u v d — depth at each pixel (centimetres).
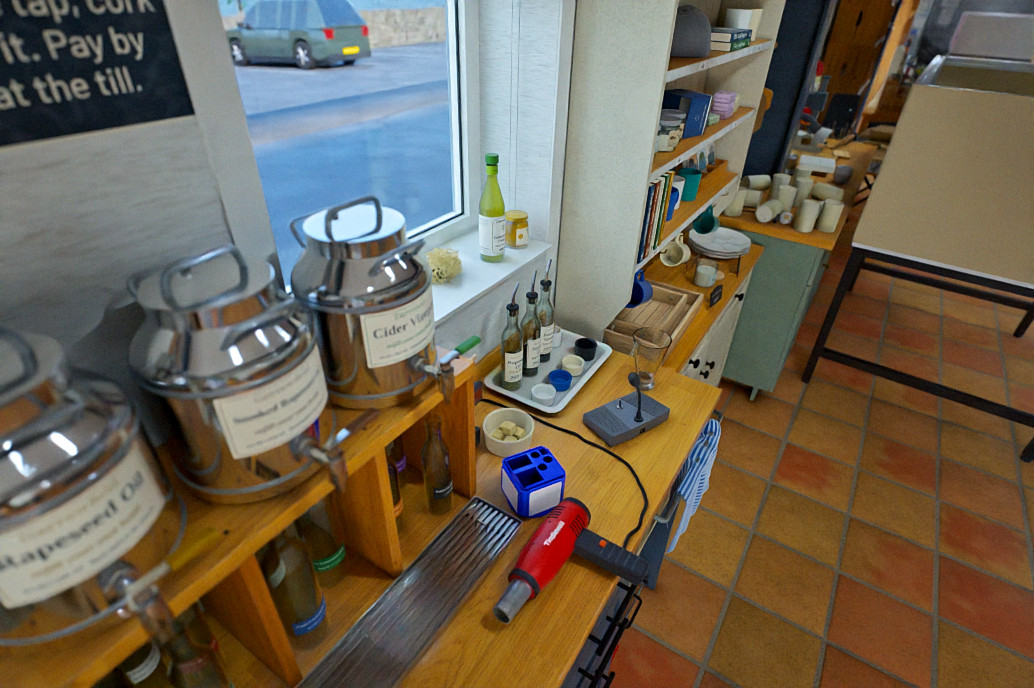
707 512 221.6
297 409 64.5
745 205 256.4
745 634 180.7
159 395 57.6
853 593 193.9
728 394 285.1
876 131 414.1
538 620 89.9
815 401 282.4
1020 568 204.2
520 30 128.0
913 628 184.0
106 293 63.7
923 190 226.8
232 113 68.3
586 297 160.7
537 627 89.0
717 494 229.5
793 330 252.1
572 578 96.4
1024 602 192.9
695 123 167.4
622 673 169.4
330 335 74.6
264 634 73.0
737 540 210.9
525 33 127.7
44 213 56.4
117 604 53.2
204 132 66.3
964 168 216.1
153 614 49.0
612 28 122.9
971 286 396.4
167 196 65.8
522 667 83.8
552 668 83.8
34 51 51.7
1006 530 218.4
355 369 77.3
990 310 367.6
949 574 201.3
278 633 73.4
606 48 125.6
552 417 131.2
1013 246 217.8
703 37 145.3
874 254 248.9
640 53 122.1
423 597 90.5
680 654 174.9
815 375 301.1
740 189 241.7
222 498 65.8
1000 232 218.3
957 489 235.5
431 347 84.5
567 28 124.9
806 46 257.6
